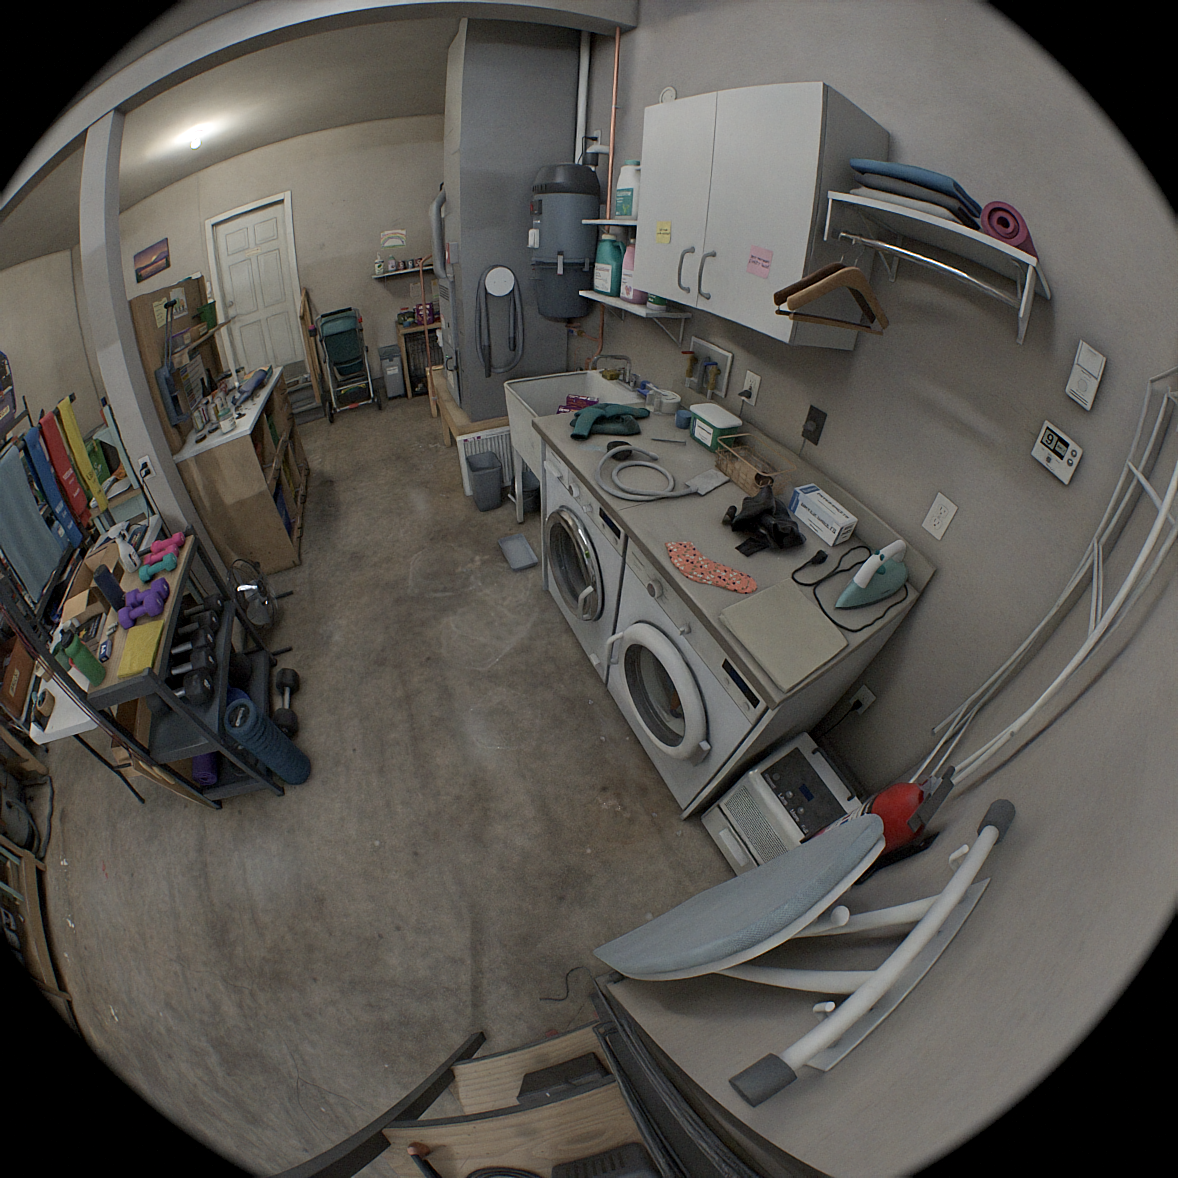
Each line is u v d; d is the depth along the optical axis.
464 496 2.768
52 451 0.519
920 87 0.317
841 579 0.996
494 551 2.388
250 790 1.185
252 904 0.921
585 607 1.594
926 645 1.003
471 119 1.337
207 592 1.810
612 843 1.313
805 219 0.669
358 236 3.134
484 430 2.623
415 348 4.255
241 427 1.648
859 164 0.512
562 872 1.229
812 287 0.659
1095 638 0.241
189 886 0.862
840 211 0.626
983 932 0.138
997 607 0.762
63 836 0.622
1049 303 0.398
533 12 0.737
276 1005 0.643
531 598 2.147
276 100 1.149
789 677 0.771
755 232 0.805
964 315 0.631
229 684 1.473
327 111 1.722
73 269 1.197
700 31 0.688
